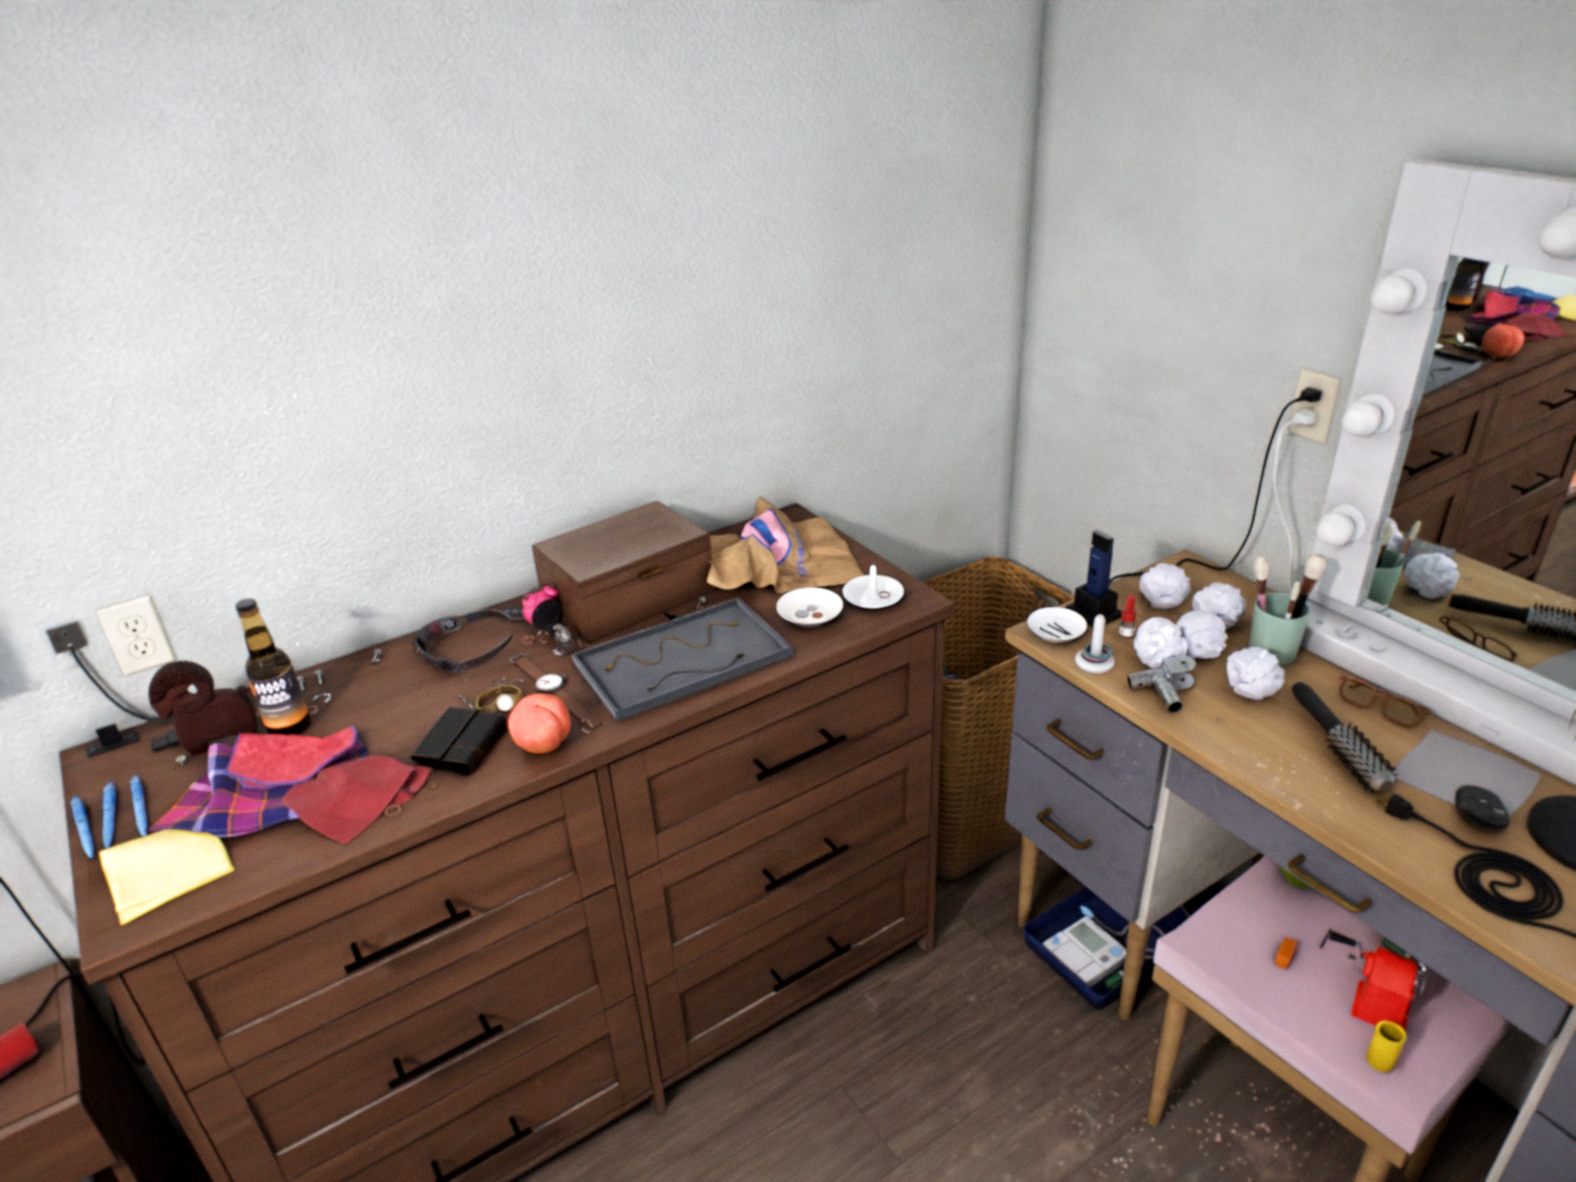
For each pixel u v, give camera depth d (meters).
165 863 1.352
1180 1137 1.889
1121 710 1.729
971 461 2.402
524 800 1.496
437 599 1.818
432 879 1.473
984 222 2.139
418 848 1.430
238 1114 1.446
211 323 1.462
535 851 1.555
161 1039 1.334
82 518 1.473
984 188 2.104
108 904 1.312
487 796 1.449
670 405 1.913
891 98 1.904
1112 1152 1.871
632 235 1.743
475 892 1.525
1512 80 1.417
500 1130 1.760
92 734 1.598
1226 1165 1.843
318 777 1.479
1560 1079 1.299
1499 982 1.326
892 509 2.327
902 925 2.157
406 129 1.496
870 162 1.935
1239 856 2.007
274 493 1.600
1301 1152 1.856
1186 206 1.888
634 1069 1.874
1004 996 2.154
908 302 2.116
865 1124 1.935
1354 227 1.653
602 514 1.929
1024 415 2.404
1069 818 1.956
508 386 1.732
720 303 1.884
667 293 1.820
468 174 1.565
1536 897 1.343
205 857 1.364
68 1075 1.522
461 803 1.440
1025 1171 1.849
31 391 1.381
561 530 1.896
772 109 1.787
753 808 1.765
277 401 1.549
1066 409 2.289
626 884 1.674
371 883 1.411
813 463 2.151
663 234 1.772
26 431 1.396
